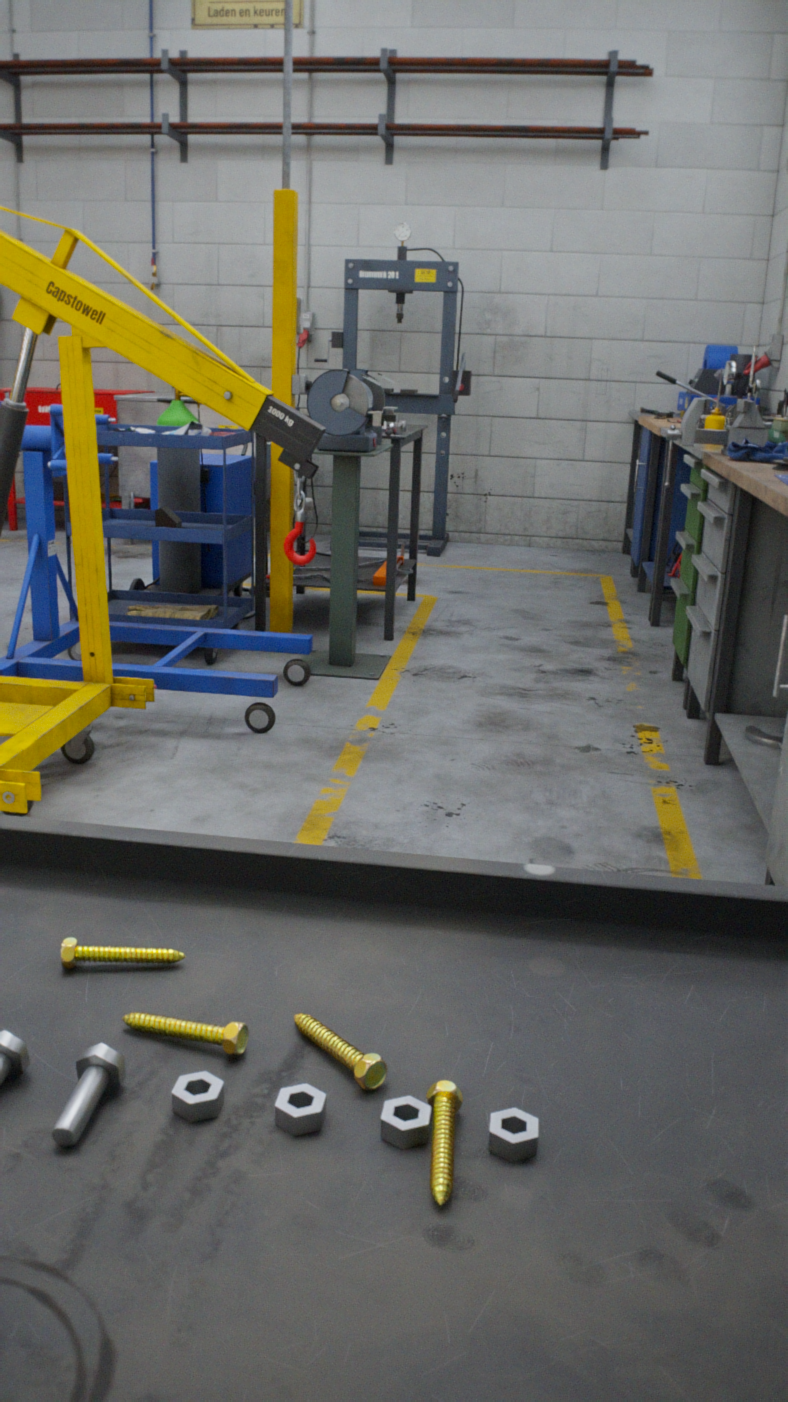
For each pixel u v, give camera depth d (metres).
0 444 2.693
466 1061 0.340
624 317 6.751
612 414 6.927
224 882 0.435
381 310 6.936
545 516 7.169
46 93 6.823
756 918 0.409
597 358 6.843
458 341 6.679
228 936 0.409
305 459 2.607
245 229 6.904
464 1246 0.268
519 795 3.066
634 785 3.170
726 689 3.282
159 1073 0.329
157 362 2.581
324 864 0.426
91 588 3.197
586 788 3.135
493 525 7.232
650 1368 0.235
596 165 6.526
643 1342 0.242
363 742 3.441
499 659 4.461
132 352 2.582
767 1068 0.341
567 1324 0.246
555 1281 0.258
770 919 0.408
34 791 2.580
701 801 3.070
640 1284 0.258
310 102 6.611
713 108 6.346
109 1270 0.256
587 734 3.595
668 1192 0.288
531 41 6.375
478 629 4.947
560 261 6.708
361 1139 0.304
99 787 3.009
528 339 6.866
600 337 6.805
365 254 6.851
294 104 6.652
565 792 3.100
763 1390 0.230
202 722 3.569
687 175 6.471
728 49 6.245
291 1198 0.281
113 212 6.981
